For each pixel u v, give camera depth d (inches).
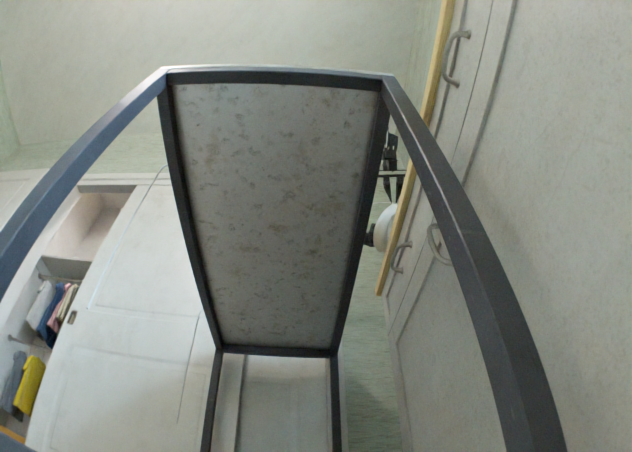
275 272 39.03
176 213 75.82
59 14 70.60
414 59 85.41
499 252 17.17
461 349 20.68
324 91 25.32
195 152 28.54
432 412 23.92
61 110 93.85
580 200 10.92
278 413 46.91
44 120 95.16
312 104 26.04
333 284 40.59
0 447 4.22
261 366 52.40
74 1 69.14
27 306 75.37
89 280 58.94
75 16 72.72
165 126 25.53
